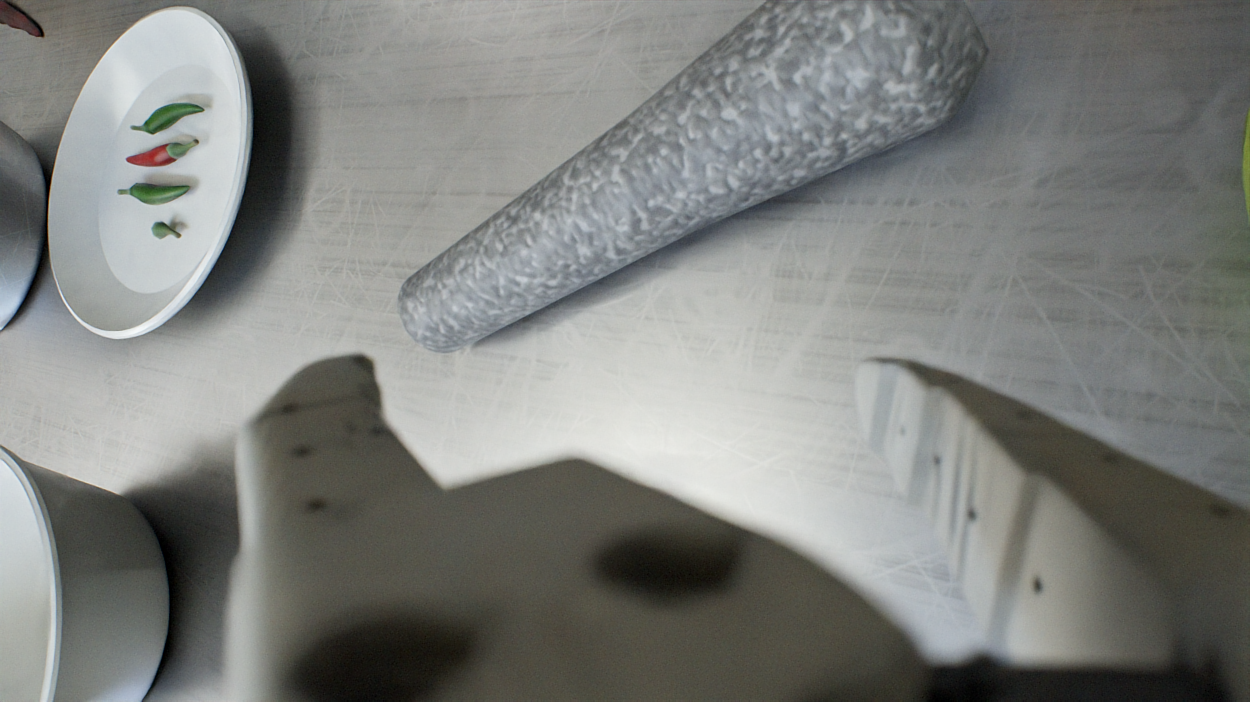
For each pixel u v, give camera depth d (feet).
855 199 0.723
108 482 1.227
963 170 0.682
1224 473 0.569
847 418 0.703
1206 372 0.582
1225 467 0.569
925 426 0.287
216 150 1.175
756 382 0.747
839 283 0.721
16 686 1.173
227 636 1.054
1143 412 0.598
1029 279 0.647
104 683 0.990
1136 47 0.629
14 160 1.348
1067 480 0.216
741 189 0.678
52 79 1.475
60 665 0.910
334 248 1.045
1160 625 0.169
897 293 0.696
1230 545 0.183
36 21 1.537
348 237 1.035
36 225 1.369
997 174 0.668
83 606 0.957
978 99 0.683
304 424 0.238
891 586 0.668
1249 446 0.564
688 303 0.791
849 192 0.727
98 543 1.014
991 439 0.244
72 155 1.318
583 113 0.880
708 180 0.674
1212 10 0.607
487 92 0.951
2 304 1.359
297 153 1.105
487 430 0.890
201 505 1.112
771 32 0.620
